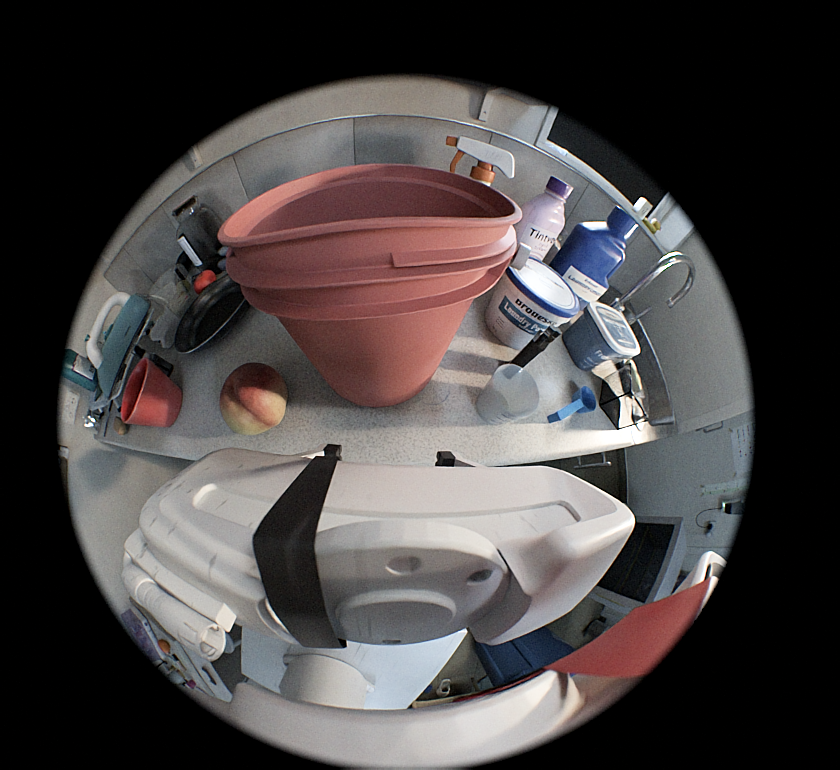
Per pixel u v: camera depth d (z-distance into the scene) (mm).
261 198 58
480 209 85
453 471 91
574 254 209
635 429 267
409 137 141
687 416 255
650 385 421
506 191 256
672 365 306
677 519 289
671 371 316
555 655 370
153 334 171
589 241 165
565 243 215
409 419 233
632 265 289
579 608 865
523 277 176
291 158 143
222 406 152
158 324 174
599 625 685
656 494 735
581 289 265
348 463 89
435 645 207
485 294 297
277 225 85
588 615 831
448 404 240
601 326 192
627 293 229
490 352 265
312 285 53
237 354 239
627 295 232
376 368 134
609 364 249
